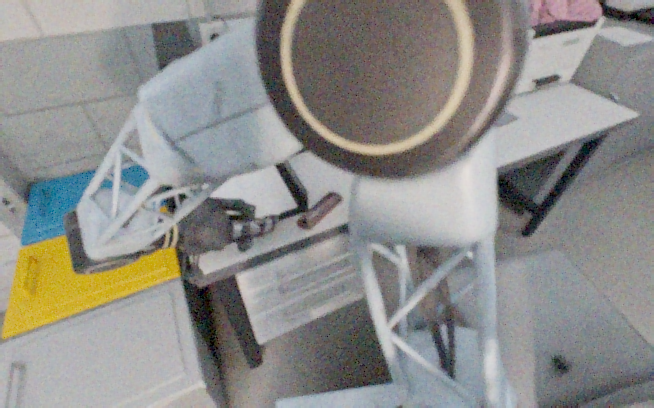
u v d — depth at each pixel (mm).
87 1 902
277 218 663
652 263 1631
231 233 556
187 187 290
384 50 124
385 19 118
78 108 1061
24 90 968
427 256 239
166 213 507
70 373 705
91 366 715
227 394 1188
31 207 1049
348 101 141
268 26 139
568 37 1167
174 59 761
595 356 852
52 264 895
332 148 162
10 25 866
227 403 1168
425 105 130
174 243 508
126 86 1081
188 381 704
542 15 1198
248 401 1174
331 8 123
